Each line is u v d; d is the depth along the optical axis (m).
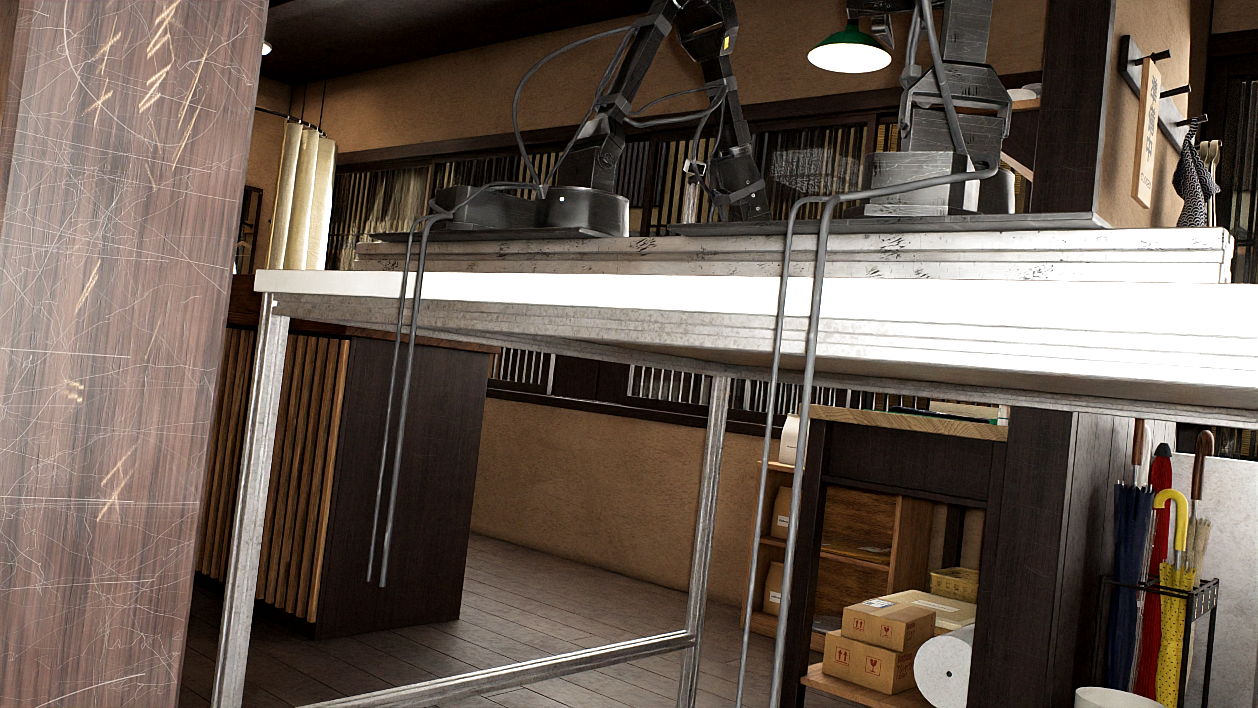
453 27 4.717
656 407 4.013
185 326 0.533
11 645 0.475
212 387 0.547
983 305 0.721
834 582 3.379
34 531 0.480
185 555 0.541
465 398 2.966
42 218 0.474
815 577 2.344
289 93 6.095
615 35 4.346
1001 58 3.200
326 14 4.727
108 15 0.491
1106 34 1.948
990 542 2.056
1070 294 0.681
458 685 1.755
